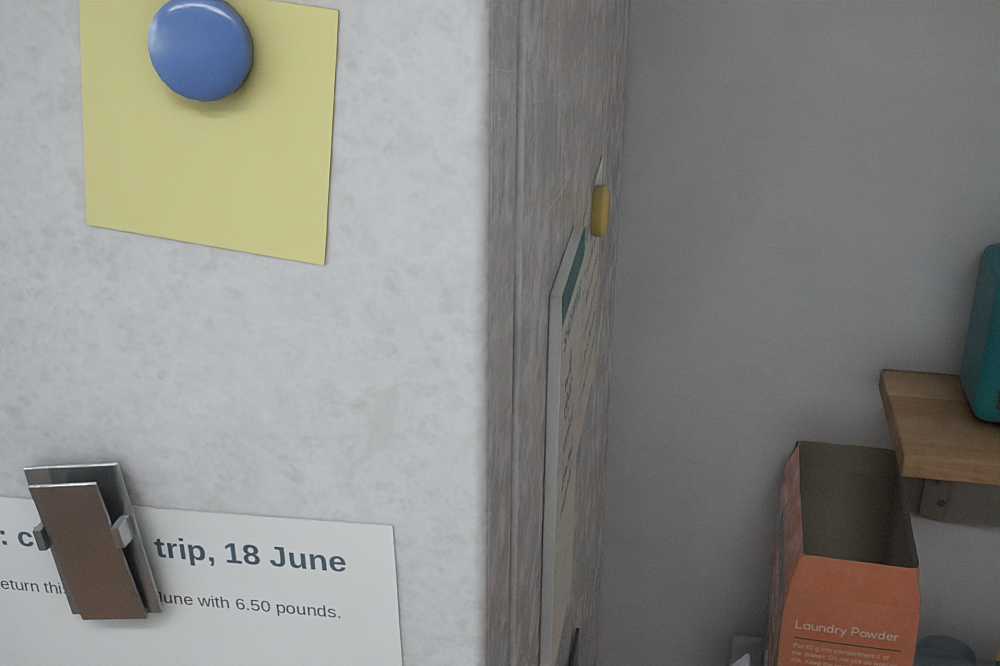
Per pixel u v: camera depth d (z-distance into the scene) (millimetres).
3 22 353
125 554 418
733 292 1032
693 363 1064
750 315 1038
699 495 1116
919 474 906
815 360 1044
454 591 408
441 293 365
